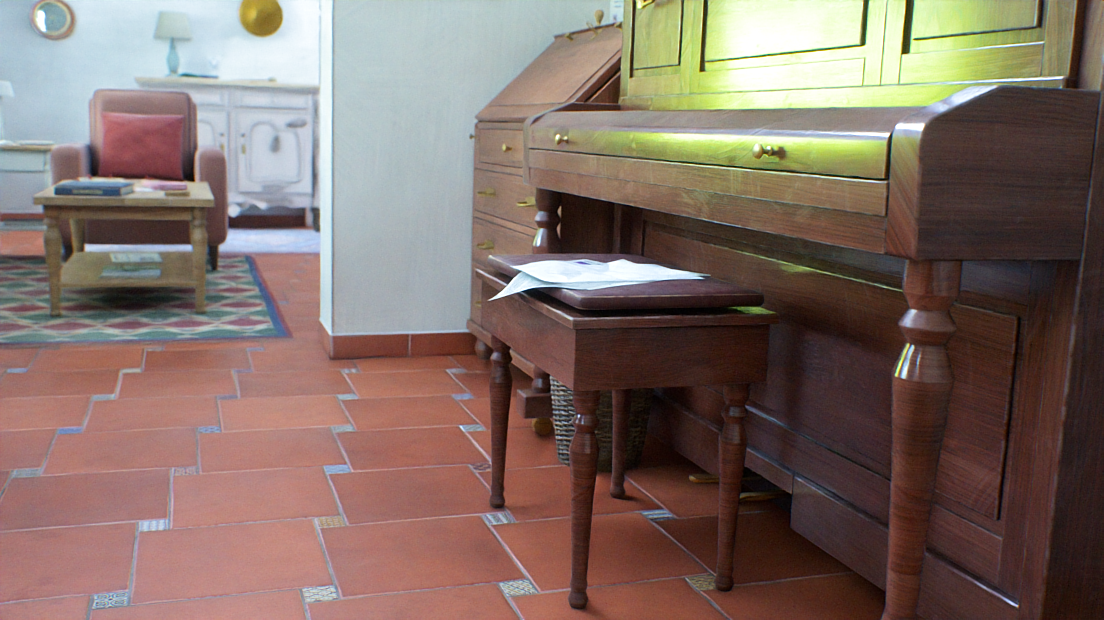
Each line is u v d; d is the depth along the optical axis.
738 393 1.722
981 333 1.491
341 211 3.364
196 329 3.814
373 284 3.435
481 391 3.086
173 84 6.890
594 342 1.610
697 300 1.660
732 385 1.722
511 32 3.444
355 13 3.279
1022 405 1.418
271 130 7.136
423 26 3.351
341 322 3.422
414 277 3.474
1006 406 1.449
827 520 1.830
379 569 1.824
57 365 3.218
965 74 1.449
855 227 1.308
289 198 7.254
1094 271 1.291
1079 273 1.287
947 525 1.563
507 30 3.438
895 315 1.671
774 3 1.914
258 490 2.192
